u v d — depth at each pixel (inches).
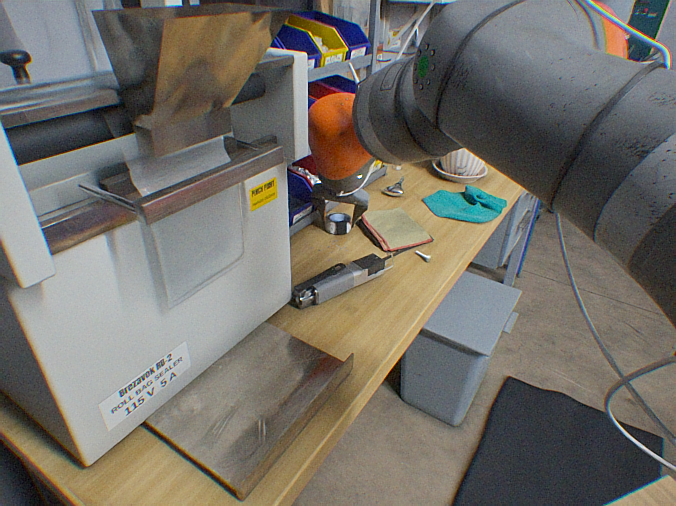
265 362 27.18
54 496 38.63
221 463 21.65
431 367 61.89
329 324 31.25
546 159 13.09
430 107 15.73
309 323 31.29
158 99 15.61
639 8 239.06
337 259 38.23
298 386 25.69
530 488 57.64
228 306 26.60
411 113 21.30
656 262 11.20
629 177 11.48
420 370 63.47
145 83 15.18
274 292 30.34
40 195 18.79
